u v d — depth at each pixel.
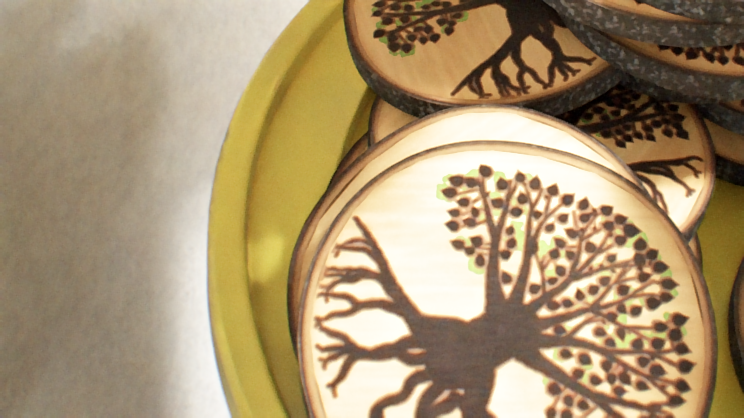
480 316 0.234
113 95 0.395
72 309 0.404
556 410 0.223
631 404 0.224
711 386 0.227
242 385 0.247
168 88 0.434
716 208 0.313
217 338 0.257
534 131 0.270
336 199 0.259
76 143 0.379
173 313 0.489
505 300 0.236
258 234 0.289
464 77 0.289
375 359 0.227
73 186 0.384
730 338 0.266
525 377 0.226
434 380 0.225
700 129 0.301
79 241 0.397
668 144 0.295
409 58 0.294
